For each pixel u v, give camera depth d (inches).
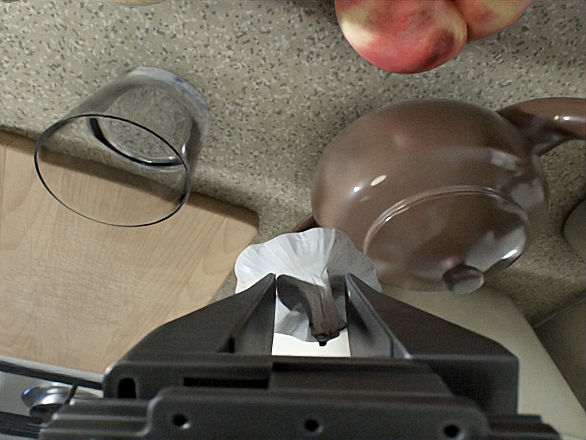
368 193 8.41
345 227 9.04
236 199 13.75
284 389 2.62
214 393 2.49
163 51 10.38
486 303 15.34
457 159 7.84
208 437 2.45
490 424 2.53
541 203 8.46
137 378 2.95
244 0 9.54
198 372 2.90
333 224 9.29
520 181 8.05
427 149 7.99
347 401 2.38
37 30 10.06
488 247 8.20
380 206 8.40
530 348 14.25
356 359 2.94
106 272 15.22
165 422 2.47
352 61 10.49
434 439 2.33
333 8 9.63
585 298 16.92
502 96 11.09
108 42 10.24
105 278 15.47
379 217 8.50
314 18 9.79
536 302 17.47
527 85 10.86
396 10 6.98
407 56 7.67
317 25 9.90
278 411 2.40
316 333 4.97
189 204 12.89
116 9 9.71
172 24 9.92
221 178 13.15
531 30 9.91
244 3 9.58
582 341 16.43
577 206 13.56
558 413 12.11
